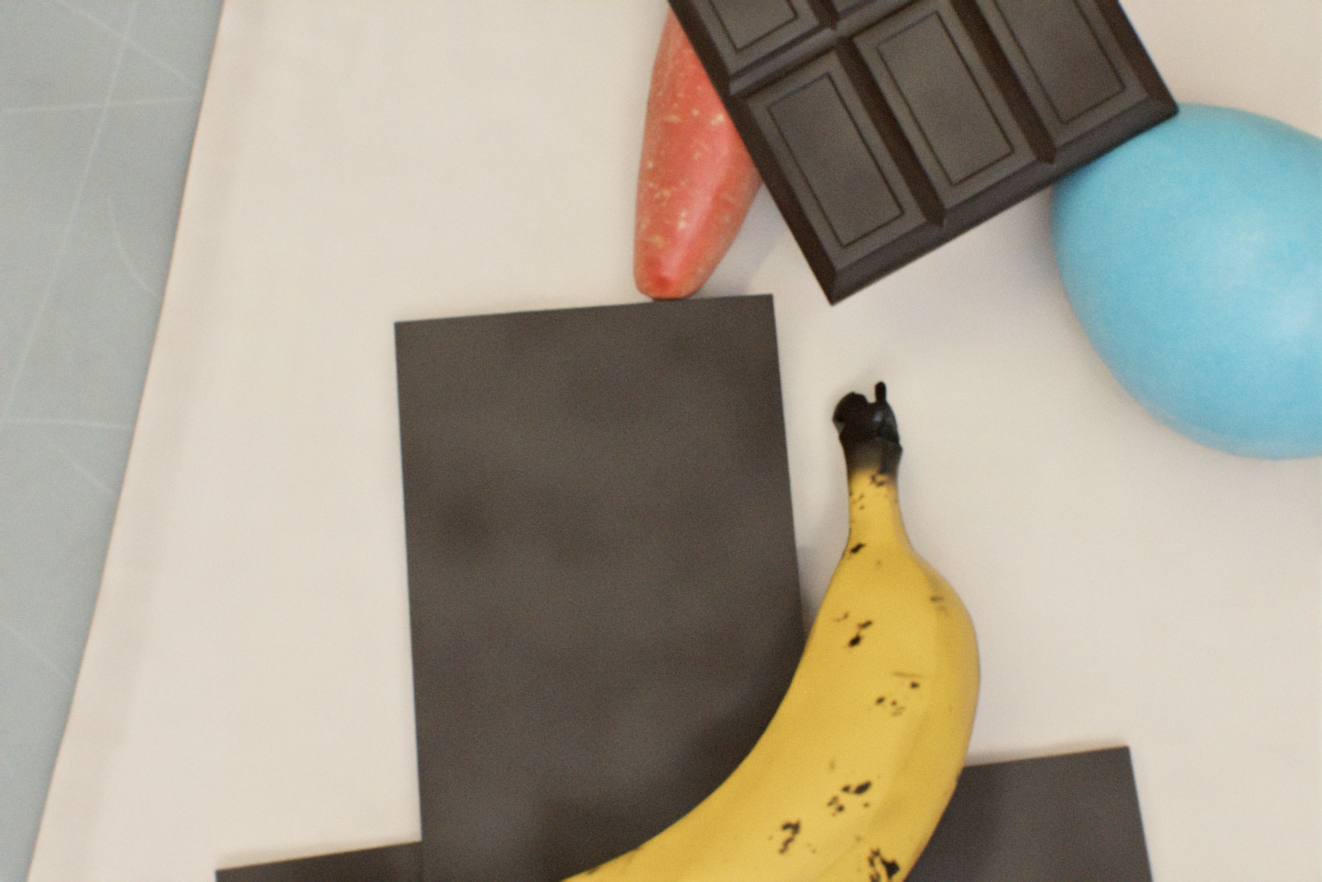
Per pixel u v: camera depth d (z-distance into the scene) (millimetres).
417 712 567
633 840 561
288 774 576
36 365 601
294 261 601
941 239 563
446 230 601
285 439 592
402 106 608
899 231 561
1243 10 611
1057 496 587
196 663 582
